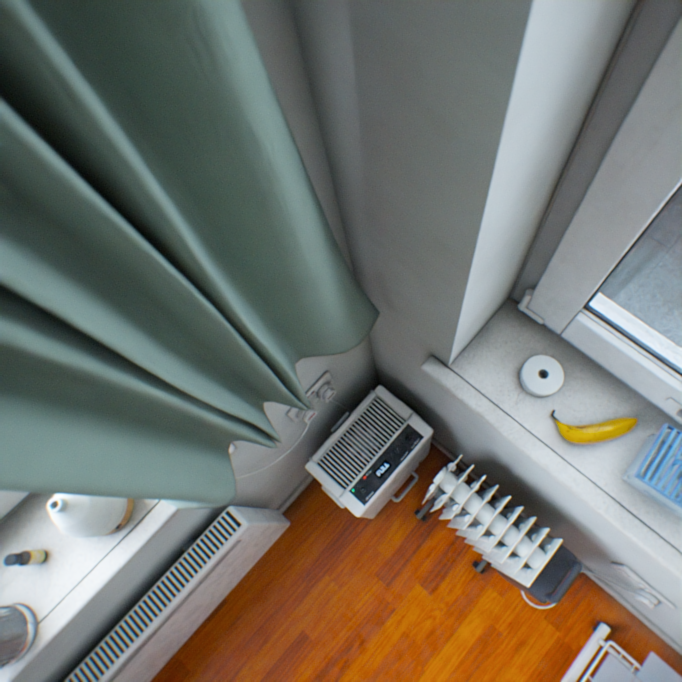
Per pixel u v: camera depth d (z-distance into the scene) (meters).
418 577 1.639
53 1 0.248
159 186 0.340
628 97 0.498
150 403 0.499
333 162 0.624
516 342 0.957
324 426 1.460
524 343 0.956
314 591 1.642
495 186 0.451
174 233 0.316
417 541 1.677
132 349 0.368
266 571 1.670
